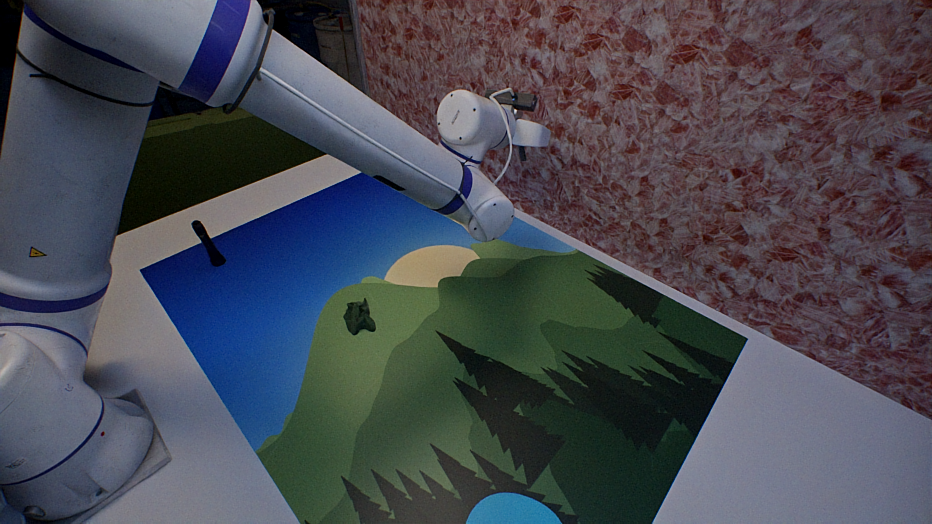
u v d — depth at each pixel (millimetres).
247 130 1610
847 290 760
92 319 678
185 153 1542
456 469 697
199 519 640
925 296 684
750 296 897
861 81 608
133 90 494
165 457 695
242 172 1719
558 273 1065
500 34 1007
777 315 876
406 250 1132
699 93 767
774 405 790
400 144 555
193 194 1668
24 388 518
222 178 1689
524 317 952
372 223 1226
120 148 529
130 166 567
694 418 768
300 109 462
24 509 600
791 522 641
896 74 580
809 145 690
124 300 988
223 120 1548
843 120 644
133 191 1533
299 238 1170
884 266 702
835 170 683
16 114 468
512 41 994
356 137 513
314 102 441
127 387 812
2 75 4827
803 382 828
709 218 874
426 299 994
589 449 724
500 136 812
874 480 688
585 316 956
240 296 998
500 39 1015
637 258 1059
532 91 1026
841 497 668
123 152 536
